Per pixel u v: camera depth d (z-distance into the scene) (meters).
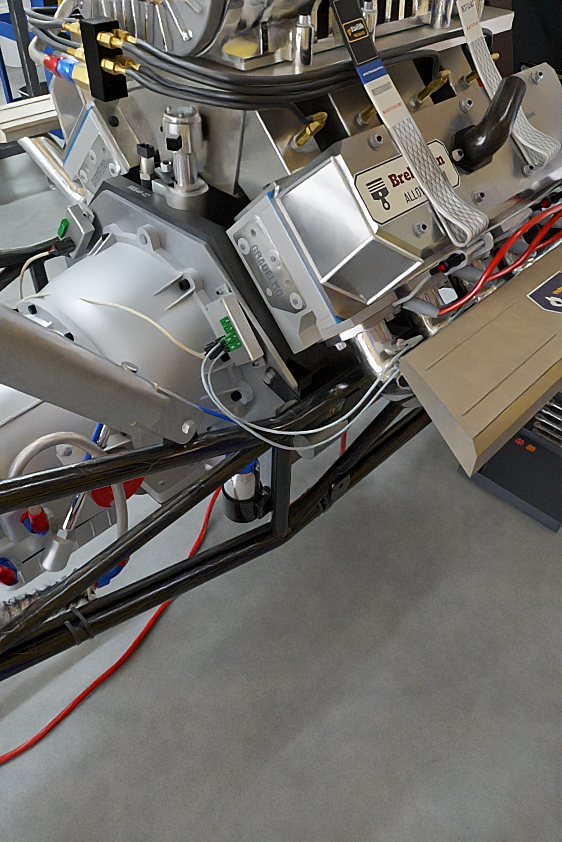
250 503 0.913
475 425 0.593
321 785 1.054
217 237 0.834
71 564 1.355
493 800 1.043
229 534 1.420
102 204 0.970
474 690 1.175
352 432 1.664
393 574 1.352
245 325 0.831
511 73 1.212
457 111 0.796
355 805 1.034
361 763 1.080
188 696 1.156
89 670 1.188
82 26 0.707
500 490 1.498
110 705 1.142
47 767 1.066
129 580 1.329
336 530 1.433
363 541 1.413
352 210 0.696
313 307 0.792
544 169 0.876
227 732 1.112
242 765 1.074
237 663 1.203
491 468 1.578
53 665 1.193
